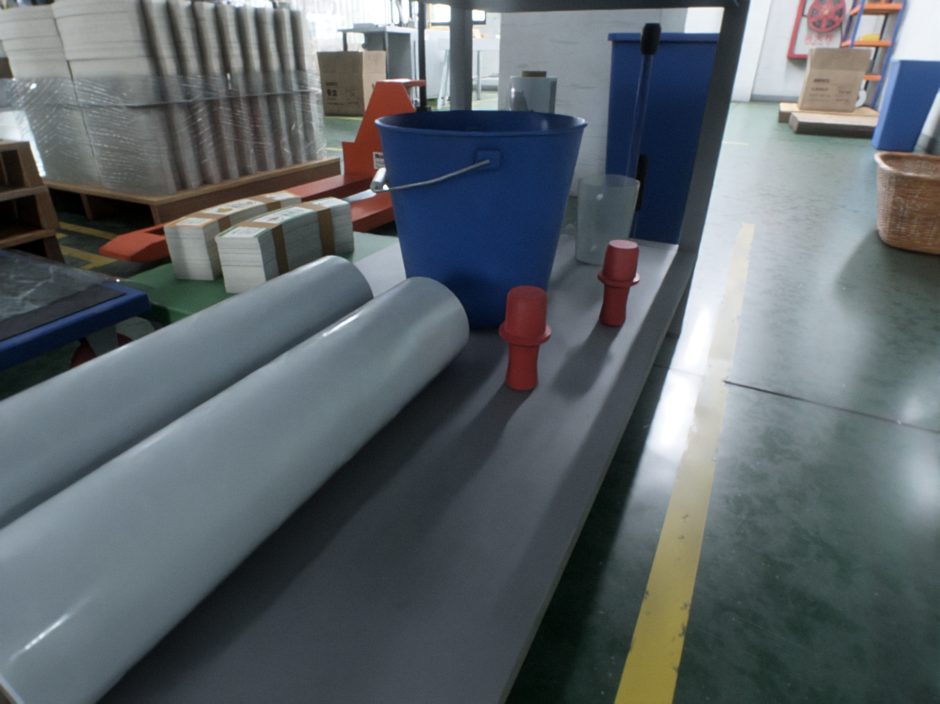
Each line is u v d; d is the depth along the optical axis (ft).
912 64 11.460
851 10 20.872
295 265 3.675
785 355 3.669
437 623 1.231
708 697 1.692
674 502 2.454
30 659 0.850
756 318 4.191
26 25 6.035
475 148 2.060
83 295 3.008
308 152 8.217
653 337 2.489
